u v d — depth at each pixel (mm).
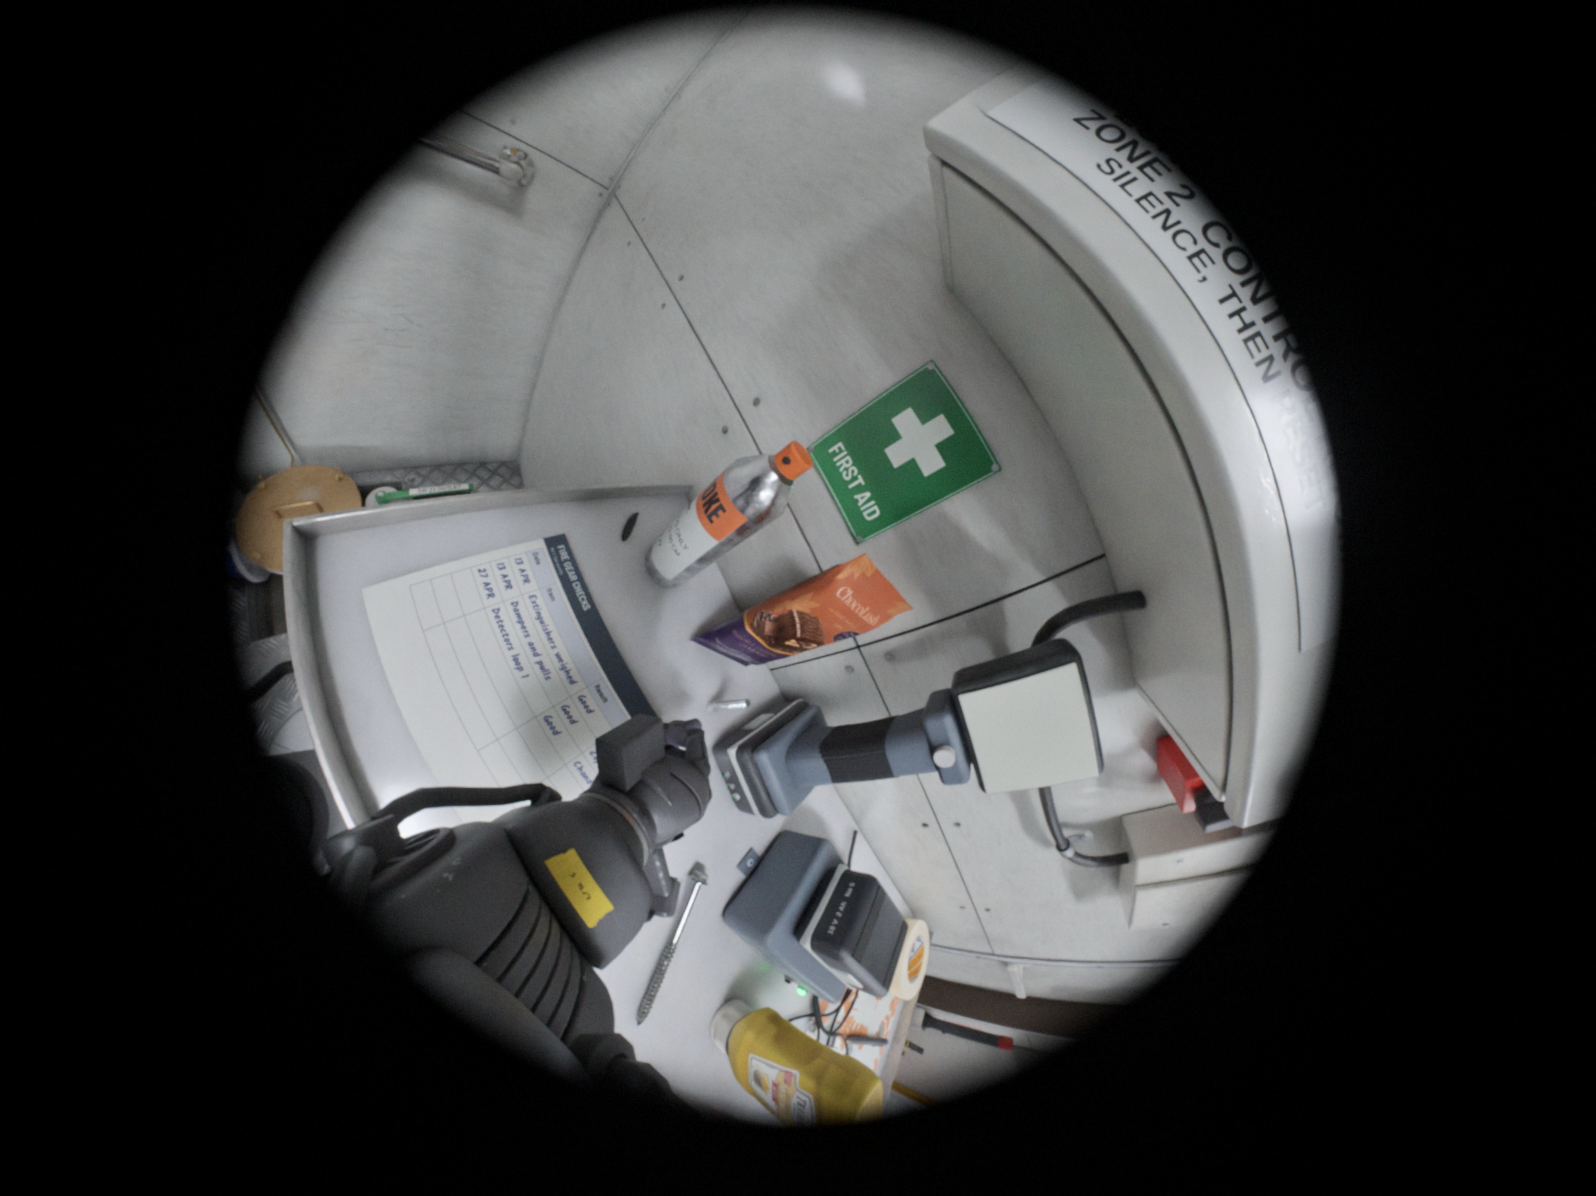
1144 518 86
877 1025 148
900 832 289
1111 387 71
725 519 197
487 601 145
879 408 208
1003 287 97
